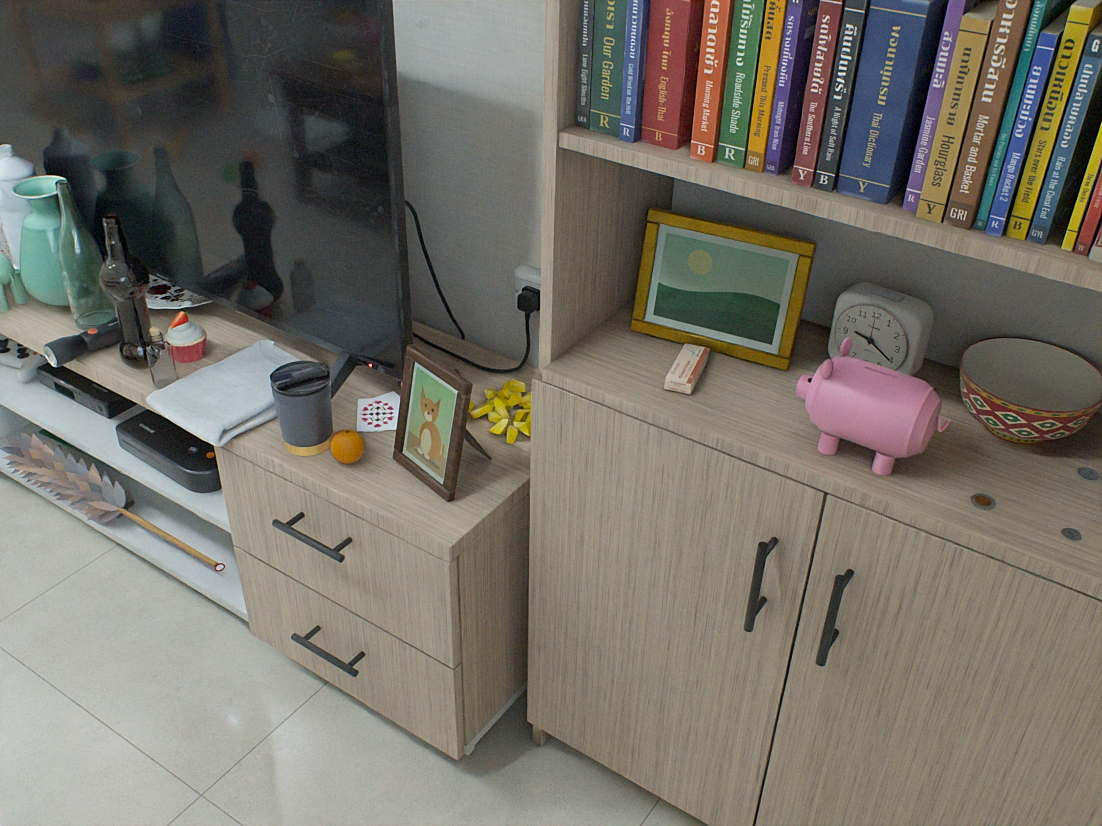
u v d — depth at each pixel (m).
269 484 1.622
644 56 1.123
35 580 2.103
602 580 1.476
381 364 1.652
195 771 1.750
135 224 1.862
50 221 1.847
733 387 1.324
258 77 1.508
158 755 1.774
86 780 1.732
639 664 1.516
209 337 1.862
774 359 1.352
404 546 1.490
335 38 1.390
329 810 1.695
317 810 1.694
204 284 1.826
